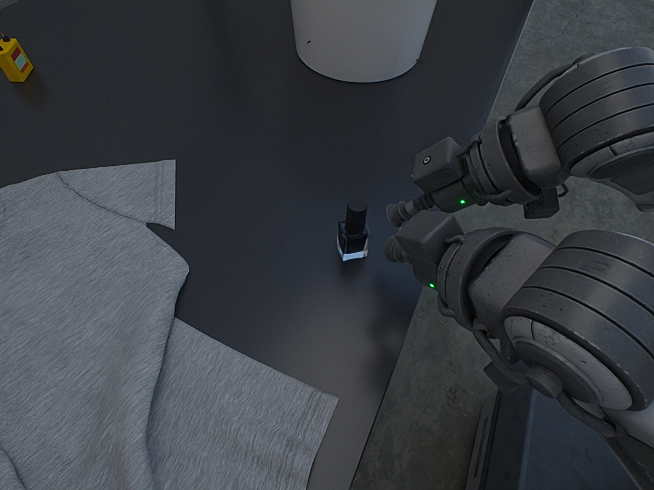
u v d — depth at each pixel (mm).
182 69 671
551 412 909
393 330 419
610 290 178
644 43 2281
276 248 474
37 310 421
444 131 599
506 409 958
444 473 1068
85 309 422
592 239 197
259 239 480
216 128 591
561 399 198
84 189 515
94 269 450
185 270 448
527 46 2254
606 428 206
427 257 280
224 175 538
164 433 358
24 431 357
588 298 179
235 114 610
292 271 456
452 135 594
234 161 554
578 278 186
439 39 742
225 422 356
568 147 275
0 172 531
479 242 246
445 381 1202
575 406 199
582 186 1664
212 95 634
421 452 1094
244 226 491
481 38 746
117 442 331
